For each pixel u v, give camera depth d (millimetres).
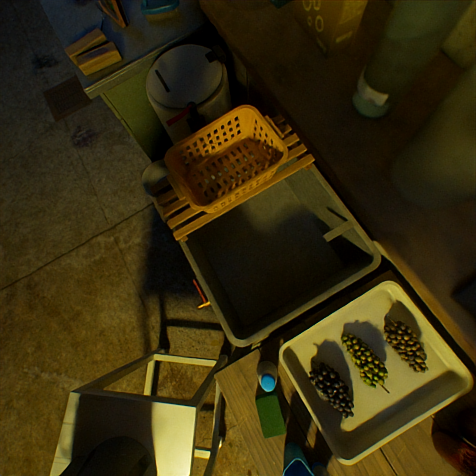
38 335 1666
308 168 812
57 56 2296
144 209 1813
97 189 1901
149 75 952
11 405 1575
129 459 688
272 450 691
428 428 667
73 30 1110
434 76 364
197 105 909
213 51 928
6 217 1927
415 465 652
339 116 366
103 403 777
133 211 1819
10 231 1892
